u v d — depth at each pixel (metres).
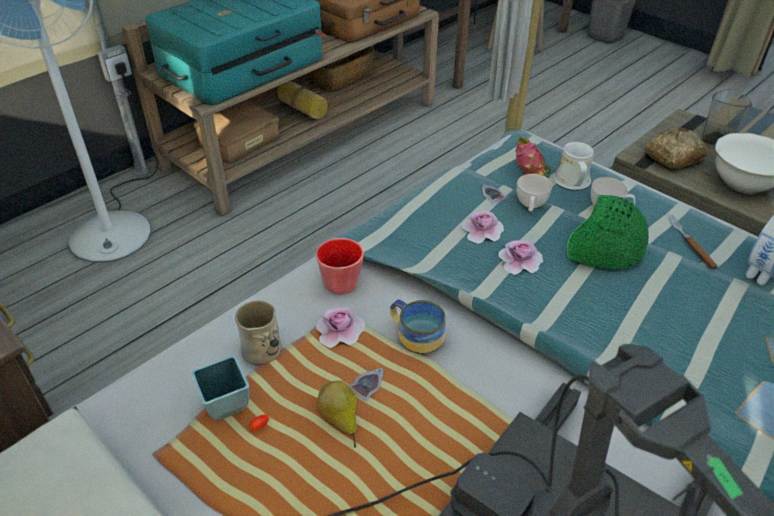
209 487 1.216
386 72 3.305
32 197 2.679
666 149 2.138
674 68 3.662
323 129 2.894
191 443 1.282
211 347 1.462
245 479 1.229
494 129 3.188
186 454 1.265
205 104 2.428
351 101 3.073
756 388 1.379
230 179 2.627
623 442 1.293
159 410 1.341
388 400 1.359
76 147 2.313
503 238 1.730
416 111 3.306
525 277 1.623
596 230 1.590
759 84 3.564
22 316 2.285
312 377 1.401
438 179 1.916
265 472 1.239
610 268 1.619
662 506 1.147
